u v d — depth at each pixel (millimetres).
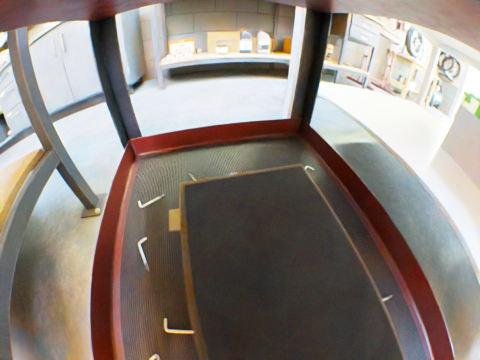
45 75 662
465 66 1317
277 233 142
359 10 144
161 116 853
